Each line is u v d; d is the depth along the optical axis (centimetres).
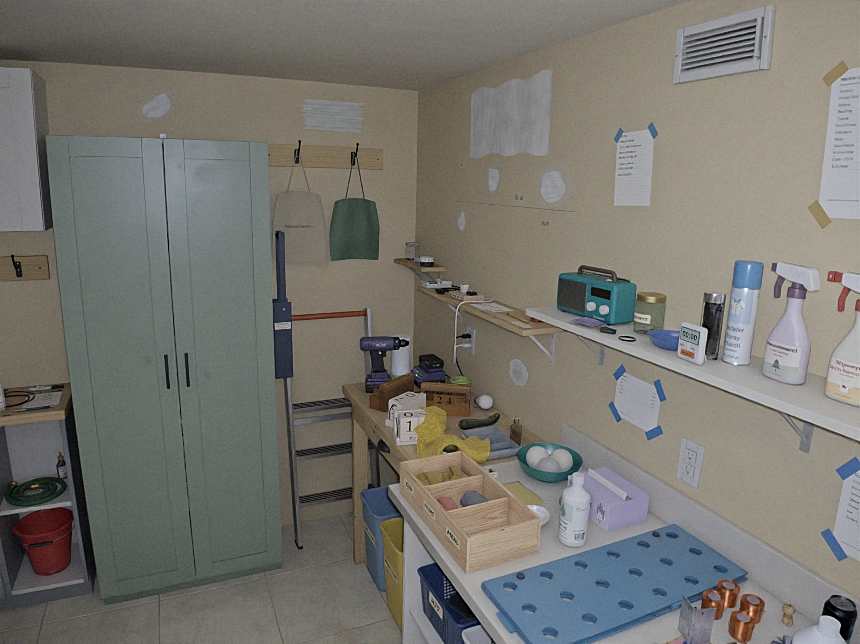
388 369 310.1
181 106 243.2
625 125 158.6
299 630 230.0
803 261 115.2
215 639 222.8
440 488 154.0
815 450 115.0
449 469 166.5
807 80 111.2
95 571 256.1
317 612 240.6
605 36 162.9
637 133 154.6
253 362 237.0
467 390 226.4
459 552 132.0
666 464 153.1
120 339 214.1
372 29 172.7
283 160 263.7
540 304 202.2
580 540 140.2
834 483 111.6
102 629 223.9
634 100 154.8
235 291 228.2
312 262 275.2
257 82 253.7
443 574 178.3
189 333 223.4
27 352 237.6
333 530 300.4
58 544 234.9
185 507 236.6
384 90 278.0
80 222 200.6
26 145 200.1
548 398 201.4
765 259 123.0
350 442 295.9
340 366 298.4
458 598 174.4
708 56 130.5
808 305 114.8
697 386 142.2
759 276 114.9
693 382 143.3
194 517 239.0
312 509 308.6
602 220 170.2
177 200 211.8
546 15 153.3
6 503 224.8
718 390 136.5
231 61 221.2
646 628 113.7
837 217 108.0
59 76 222.2
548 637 111.2
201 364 228.5
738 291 116.7
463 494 157.7
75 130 228.6
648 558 132.6
